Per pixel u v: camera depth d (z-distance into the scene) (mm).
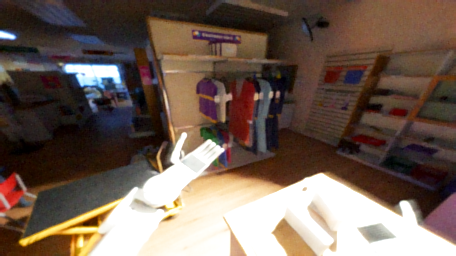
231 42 1542
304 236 528
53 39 4590
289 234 554
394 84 2031
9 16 2823
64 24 3076
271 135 2214
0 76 5061
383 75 1916
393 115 1934
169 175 393
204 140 2066
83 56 8525
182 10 2552
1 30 3653
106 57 8964
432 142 1720
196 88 1833
